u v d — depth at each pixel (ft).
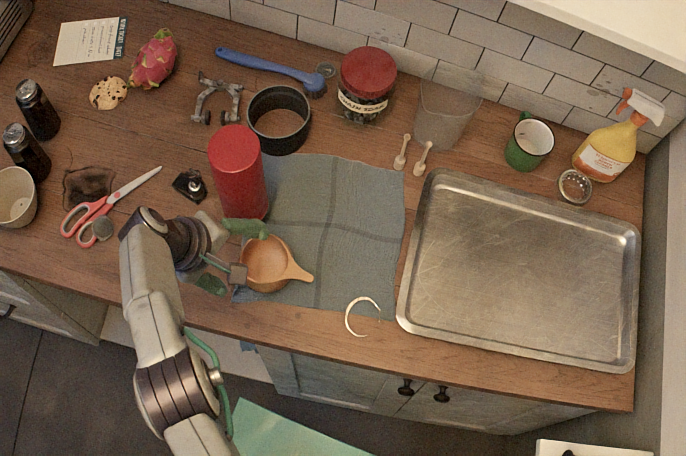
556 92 3.925
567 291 3.816
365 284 3.155
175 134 2.778
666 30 2.725
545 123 3.876
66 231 2.272
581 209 3.969
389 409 4.854
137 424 4.177
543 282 3.749
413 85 3.741
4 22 2.076
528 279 3.701
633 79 3.795
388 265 3.263
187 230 1.891
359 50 3.166
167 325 1.318
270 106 3.117
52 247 2.204
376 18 3.257
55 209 2.259
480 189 3.677
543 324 3.648
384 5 3.164
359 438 5.332
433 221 3.496
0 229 2.033
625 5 2.643
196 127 2.862
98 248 2.362
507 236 3.727
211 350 1.408
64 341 3.970
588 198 4.073
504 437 6.127
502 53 3.580
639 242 4.122
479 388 3.333
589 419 4.367
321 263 3.055
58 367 3.866
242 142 2.301
